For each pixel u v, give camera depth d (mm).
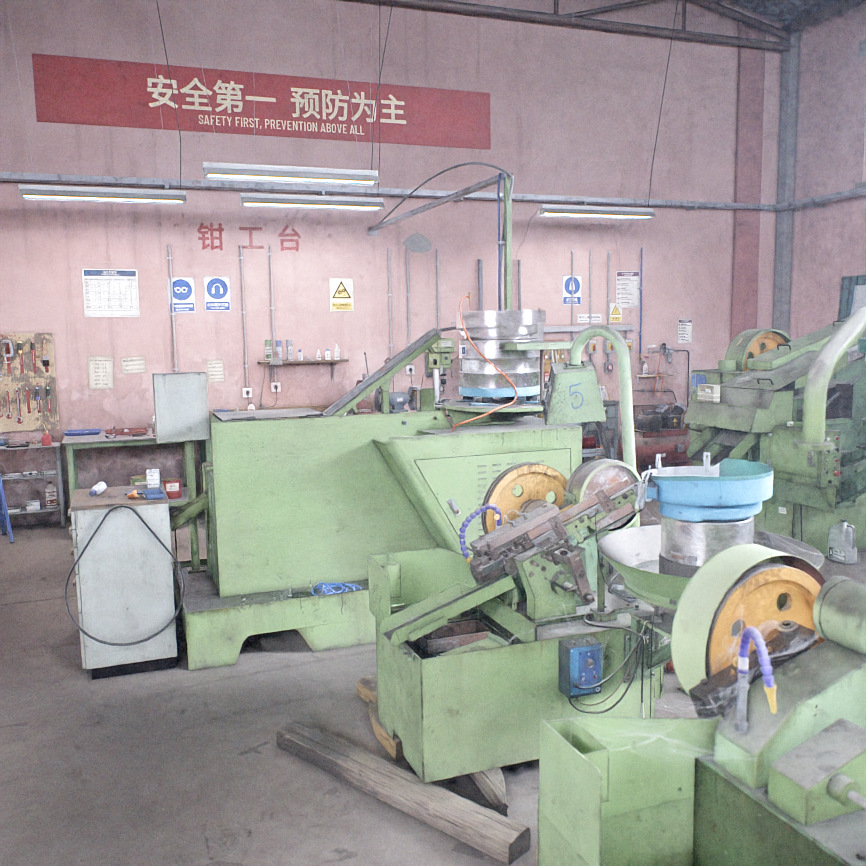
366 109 8133
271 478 4541
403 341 8535
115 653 4133
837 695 2105
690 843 2262
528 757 3120
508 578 3193
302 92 7906
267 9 7718
